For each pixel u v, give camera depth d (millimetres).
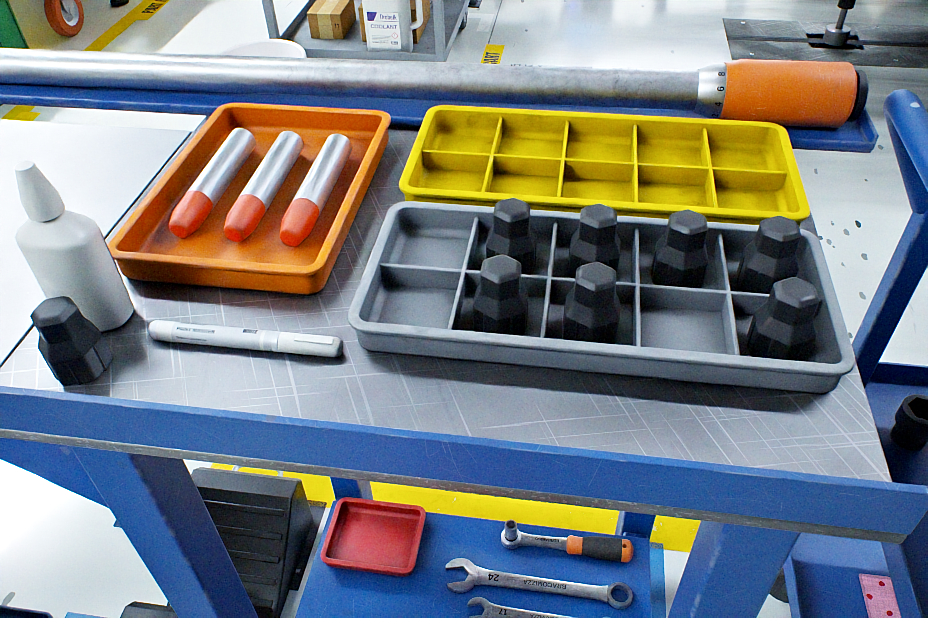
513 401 504
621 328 545
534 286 566
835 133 737
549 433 484
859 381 510
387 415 498
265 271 566
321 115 745
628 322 550
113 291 546
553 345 500
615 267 572
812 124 727
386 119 726
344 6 2656
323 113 743
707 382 508
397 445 442
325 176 661
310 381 522
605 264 566
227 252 621
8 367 538
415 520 1223
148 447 486
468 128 749
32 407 474
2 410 481
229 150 693
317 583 1153
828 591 1150
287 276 572
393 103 803
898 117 686
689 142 723
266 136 757
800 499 419
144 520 629
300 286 577
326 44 2641
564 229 612
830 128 744
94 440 490
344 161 697
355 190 639
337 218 610
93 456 571
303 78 782
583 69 747
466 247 618
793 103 709
